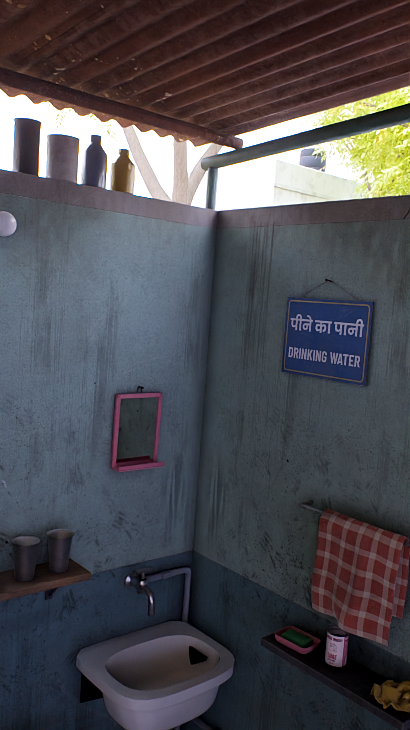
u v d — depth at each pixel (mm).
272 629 2026
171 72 1676
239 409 2132
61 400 1918
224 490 2188
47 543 1944
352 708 1802
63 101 1760
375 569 1659
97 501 2038
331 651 1738
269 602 2035
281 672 1999
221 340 2195
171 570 2233
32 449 1877
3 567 1863
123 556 2126
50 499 1933
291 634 1859
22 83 1668
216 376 2215
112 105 1833
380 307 1729
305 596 1926
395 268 1695
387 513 1716
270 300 2026
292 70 1653
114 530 2091
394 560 1616
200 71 1684
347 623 1691
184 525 2276
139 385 2087
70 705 2062
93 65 1659
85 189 1888
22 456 1860
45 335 1862
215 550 2223
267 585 2041
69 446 1953
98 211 1923
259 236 2061
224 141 2106
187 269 2155
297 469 1947
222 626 2198
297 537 1949
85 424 1979
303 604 1932
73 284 1899
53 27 1453
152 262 2064
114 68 1695
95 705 2124
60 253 1862
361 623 1673
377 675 1729
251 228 2087
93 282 1940
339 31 1441
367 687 1671
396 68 1609
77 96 1765
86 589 2050
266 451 2042
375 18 1374
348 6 1330
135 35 1497
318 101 1874
